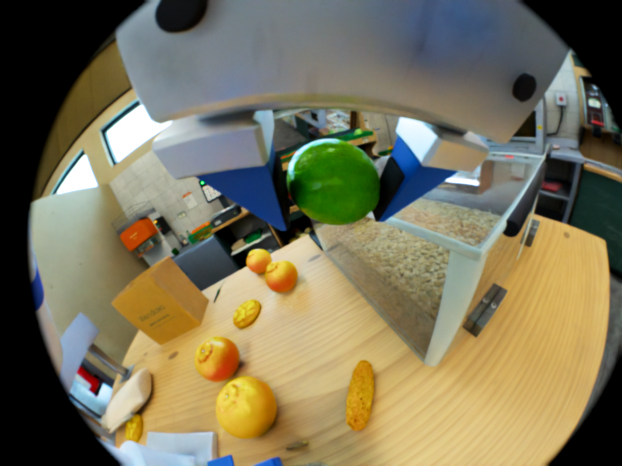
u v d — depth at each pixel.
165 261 0.320
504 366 0.115
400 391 0.146
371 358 0.192
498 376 0.110
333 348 0.221
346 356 0.205
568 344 0.078
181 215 1.751
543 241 0.209
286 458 0.104
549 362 0.083
